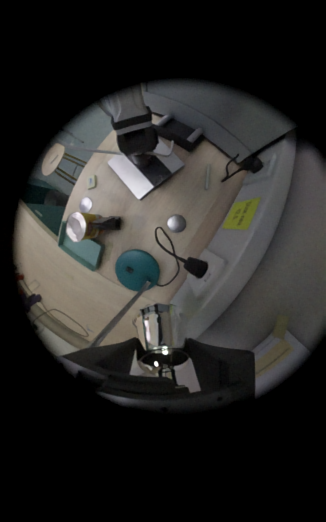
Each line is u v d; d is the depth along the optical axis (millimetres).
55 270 258
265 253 149
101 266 301
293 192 121
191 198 304
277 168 116
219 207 326
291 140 100
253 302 126
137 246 310
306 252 81
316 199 74
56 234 284
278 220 137
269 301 104
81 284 298
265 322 92
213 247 214
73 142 585
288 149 106
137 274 310
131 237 300
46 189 493
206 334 162
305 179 94
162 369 51
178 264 343
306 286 67
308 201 89
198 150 265
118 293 335
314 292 54
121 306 351
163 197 289
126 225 289
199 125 199
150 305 117
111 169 234
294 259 96
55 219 340
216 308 153
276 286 106
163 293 366
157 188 279
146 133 109
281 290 96
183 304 197
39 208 262
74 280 288
